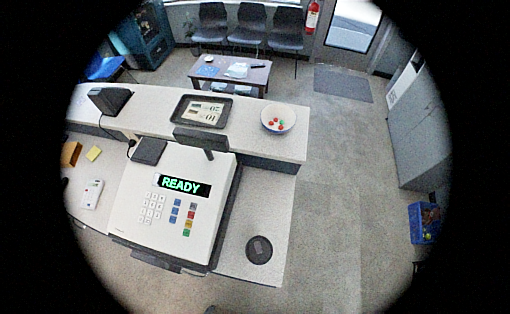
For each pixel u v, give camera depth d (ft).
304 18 7.064
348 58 8.640
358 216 5.152
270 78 8.117
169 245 1.682
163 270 4.389
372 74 8.540
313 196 5.450
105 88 2.082
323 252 4.683
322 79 8.140
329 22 7.340
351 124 6.868
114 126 2.276
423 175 4.584
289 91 7.703
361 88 7.939
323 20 6.913
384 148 6.352
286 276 4.403
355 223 5.053
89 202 2.246
